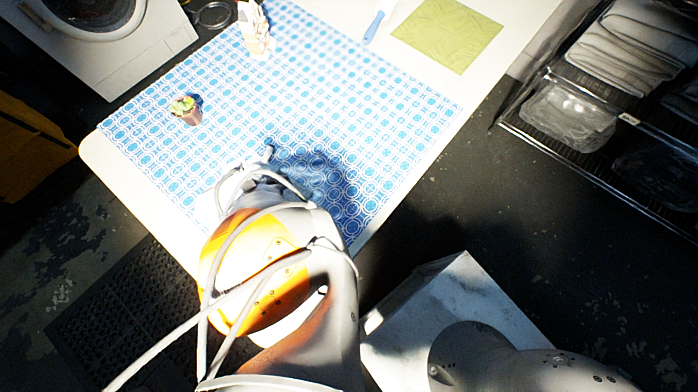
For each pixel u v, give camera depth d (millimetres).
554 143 1549
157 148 716
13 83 1450
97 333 1220
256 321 259
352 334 230
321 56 821
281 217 294
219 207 372
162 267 1326
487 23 864
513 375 394
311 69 804
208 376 203
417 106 757
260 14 747
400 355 681
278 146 716
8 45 1710
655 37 908
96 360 1184
